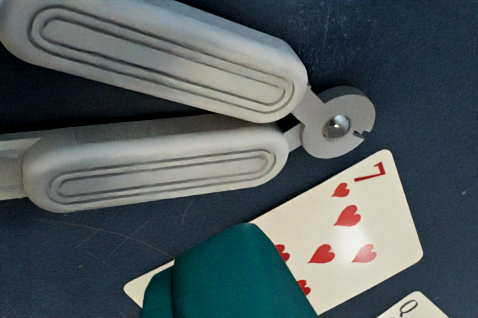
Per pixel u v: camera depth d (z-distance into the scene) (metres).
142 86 0.124
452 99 0.171
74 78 0.133
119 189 0.142
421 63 0.159
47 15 0.108
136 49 0.118
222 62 0.127
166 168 0.142
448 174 0.193
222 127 0.144
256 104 0.137
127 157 0.135
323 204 0.183
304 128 0.151
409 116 0.171
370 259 0.209
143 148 0.136
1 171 0.137
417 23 0.150
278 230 0.184
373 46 0.151
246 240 0.051
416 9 0.148
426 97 0.168
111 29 0.114
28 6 0.106
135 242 0.172
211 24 0.124
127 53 0.118
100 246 0.169
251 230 0.053
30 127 0.138
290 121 0.159
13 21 0.107
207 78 0.128
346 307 0.227
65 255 0.167
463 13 0.153
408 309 0.240
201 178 0.148
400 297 0.233
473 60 0.164
